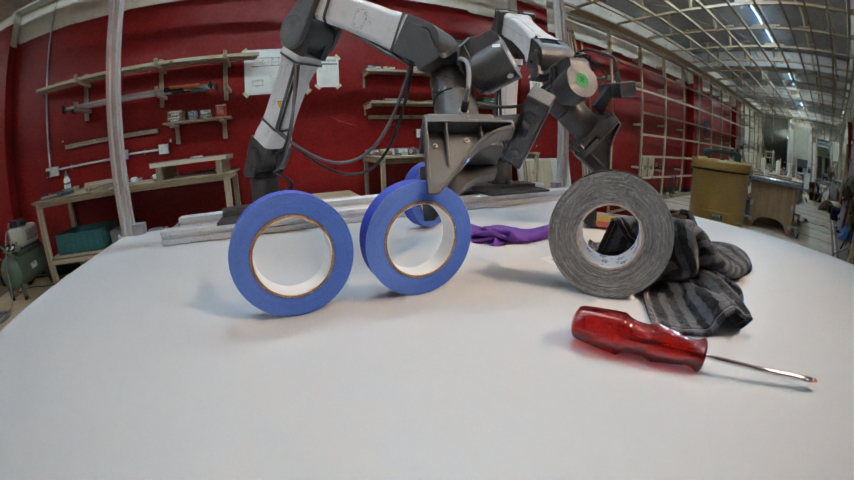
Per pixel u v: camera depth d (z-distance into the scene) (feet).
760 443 0.341
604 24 12.334
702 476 0.350
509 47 2.363
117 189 2.041
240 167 9.300
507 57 1.182
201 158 7.148
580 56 1.612
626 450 0.468
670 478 0.377
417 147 11.256
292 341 0.908
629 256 1.037
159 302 1.115
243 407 0.638
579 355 0.778
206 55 8.146
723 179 7.851
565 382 0.687
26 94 5.851
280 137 2.049
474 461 0.509
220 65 8.379
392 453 0.538
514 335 0.903
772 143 27.988
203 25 7.873
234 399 0.660
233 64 8.516
